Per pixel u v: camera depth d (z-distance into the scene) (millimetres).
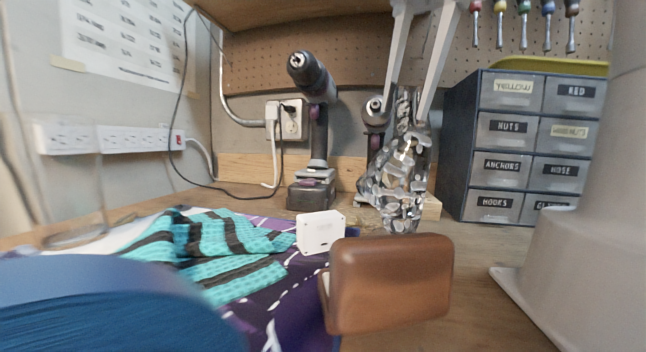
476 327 111
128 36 312
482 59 361
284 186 533
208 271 159
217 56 527
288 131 469
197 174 540
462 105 304
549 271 103
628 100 77
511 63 251
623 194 79
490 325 111
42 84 212
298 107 453
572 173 239
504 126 253
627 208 77
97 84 279
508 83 240
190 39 450
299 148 527
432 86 155
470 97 275
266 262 178
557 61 227
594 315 76
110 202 319
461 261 190
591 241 81
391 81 188
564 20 303
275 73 474
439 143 443
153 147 376
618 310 68
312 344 103
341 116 485
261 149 553
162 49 384
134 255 147
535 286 112
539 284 109
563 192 250
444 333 109
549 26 289
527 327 105
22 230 227
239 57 486
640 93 72
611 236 80
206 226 215
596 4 280
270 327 113
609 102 89
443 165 389
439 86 396
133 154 357
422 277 94
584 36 299
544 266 108
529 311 113
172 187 459
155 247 150
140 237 171
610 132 87
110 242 190
